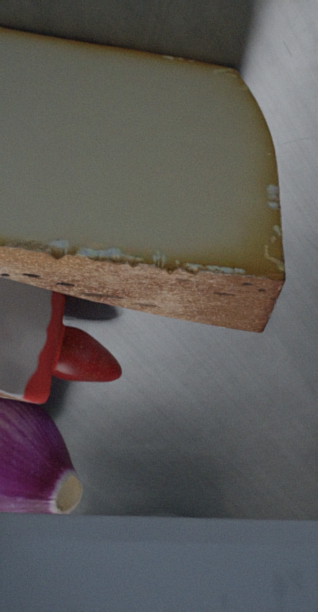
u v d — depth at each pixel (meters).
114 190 0.237
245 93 0.292
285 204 0.349
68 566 0.093
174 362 0.415
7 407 0.396
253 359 0.416
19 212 0.222
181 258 0.223
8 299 0.333
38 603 0.088
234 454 0.472
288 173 0.338
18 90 0.263
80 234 0.221
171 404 0.438
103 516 0.102
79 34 0.292
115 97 0.272
